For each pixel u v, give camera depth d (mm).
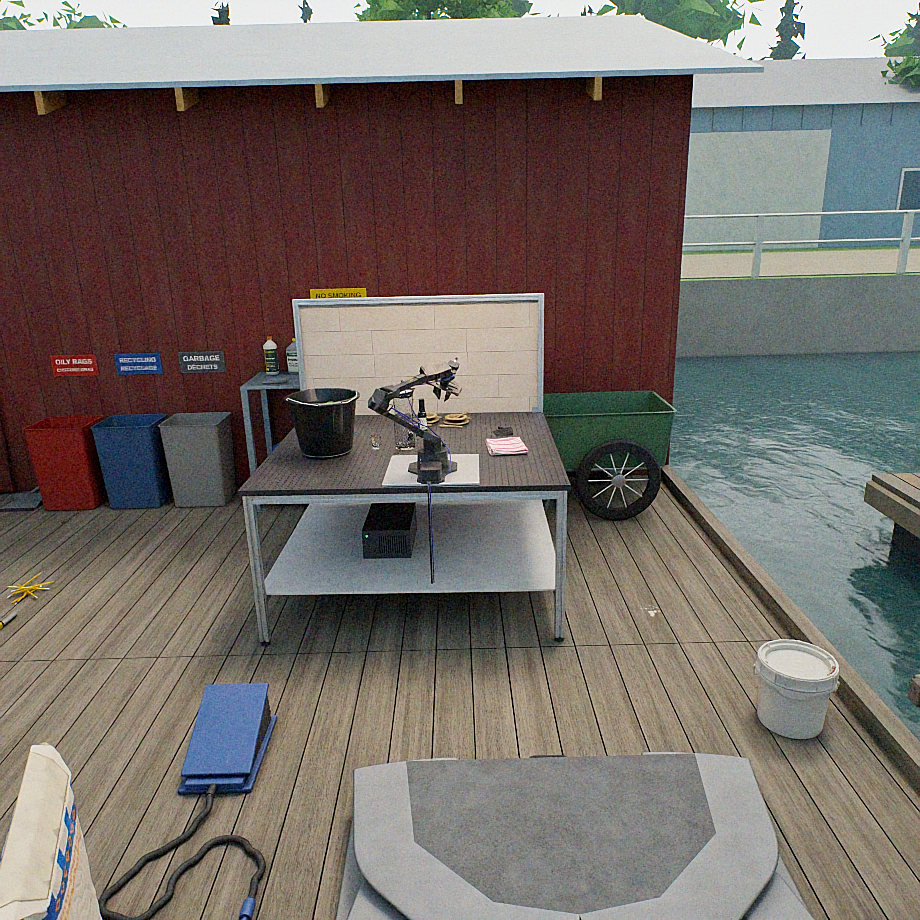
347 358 3962
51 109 4206
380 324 3904
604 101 4422
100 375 4893
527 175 4544
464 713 2676
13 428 4997
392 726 2647
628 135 4481
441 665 2972
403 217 4611
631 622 3255
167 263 4680
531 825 1991
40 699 2820
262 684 2576
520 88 4396
